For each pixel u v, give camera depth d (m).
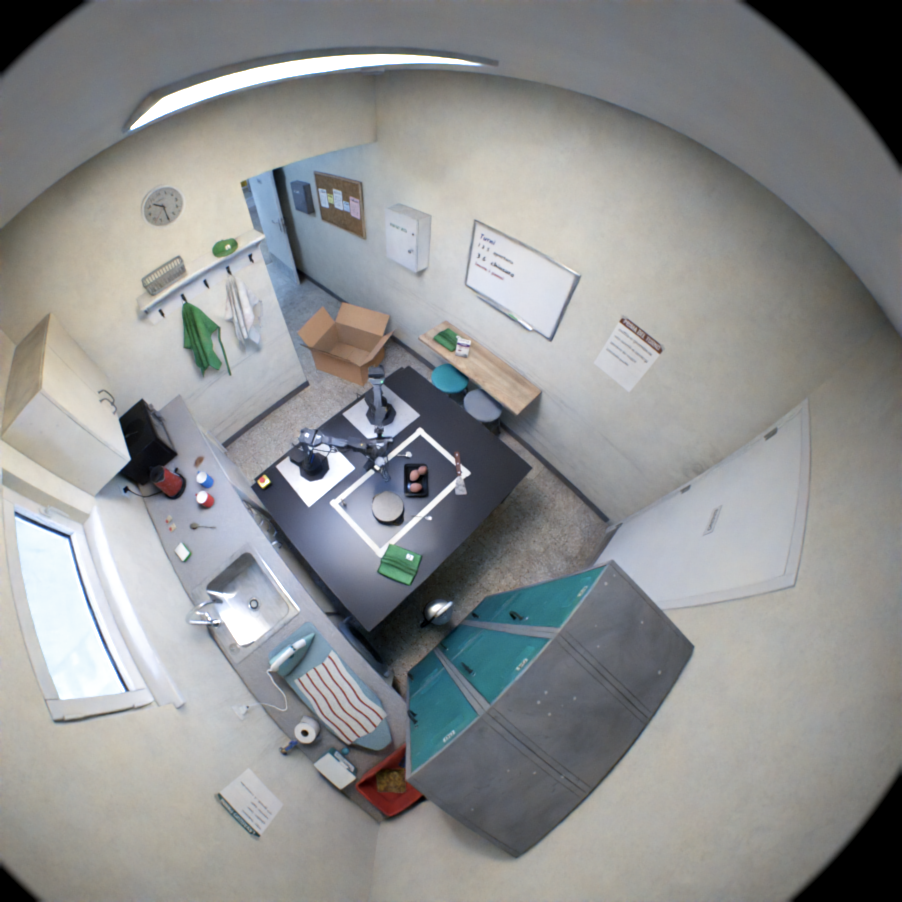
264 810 0.729
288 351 2.806
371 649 2.089
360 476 2.153
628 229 1.142
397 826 1.019
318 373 3.413
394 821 1.079
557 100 0.837
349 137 1.566
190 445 2.005
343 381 3.367
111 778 0.371
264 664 1.473
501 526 2.758
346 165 2.089
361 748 1.310
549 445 2.782
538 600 1.208
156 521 1.769
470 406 2.706
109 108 0.091
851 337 0.484
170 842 0.335
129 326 1.529
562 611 0.896
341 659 1.441
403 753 1.302
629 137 0.778
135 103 0.130
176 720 0.800
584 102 0.767
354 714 1.323
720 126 0.127
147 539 1.586
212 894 0.252
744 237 0.713
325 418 3.172
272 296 2.256
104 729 0.488
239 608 1.742
